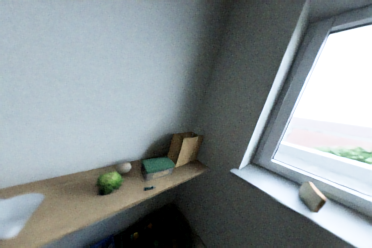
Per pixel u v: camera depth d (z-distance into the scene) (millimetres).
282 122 669
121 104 548
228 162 711
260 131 699
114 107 533
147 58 558
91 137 513
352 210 476
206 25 715
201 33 710
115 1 427
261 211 559
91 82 455
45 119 407
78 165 514
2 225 293
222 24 796
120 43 474
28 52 343
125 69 514
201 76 823
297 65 657
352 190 494
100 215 356
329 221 402
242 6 733
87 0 384
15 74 341
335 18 553
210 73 873
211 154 813
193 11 632
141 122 642
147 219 918
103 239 683
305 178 580
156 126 713
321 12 566
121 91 531
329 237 402
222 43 826
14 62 334
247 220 602
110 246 676
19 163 401
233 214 660
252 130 623
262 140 756
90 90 460
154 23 530
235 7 771
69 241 594
